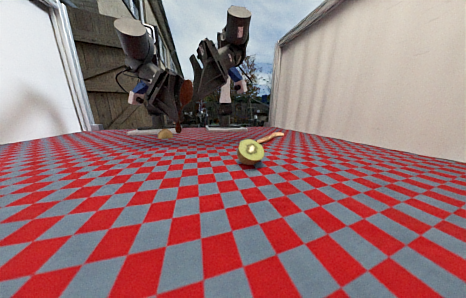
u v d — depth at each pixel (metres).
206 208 0.124
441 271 0.069
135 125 1.666
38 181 0.158
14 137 0.368
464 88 0.243
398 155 0.298
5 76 0.350
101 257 0.076
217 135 0.538
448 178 0.181
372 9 0.375
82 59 1.271
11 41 0.363
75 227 0.096
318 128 0.600
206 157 0.270
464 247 0.081
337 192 0.150
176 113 0.312
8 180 0.157
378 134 0.387
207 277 0.069
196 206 0.126
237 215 0.116
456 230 0.095
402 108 0.330
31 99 0.411
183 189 0.155
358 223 0.105
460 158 0.255
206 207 0.125
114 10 2.234
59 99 0.511
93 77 1.349
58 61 0.509
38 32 0.436
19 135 0.379
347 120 0.475
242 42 0.285
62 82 0.525
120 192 0.143
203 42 0.236
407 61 0.316
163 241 0.089
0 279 0.061
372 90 0.391
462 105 0.248
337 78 0.494
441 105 0.271
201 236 0.094
